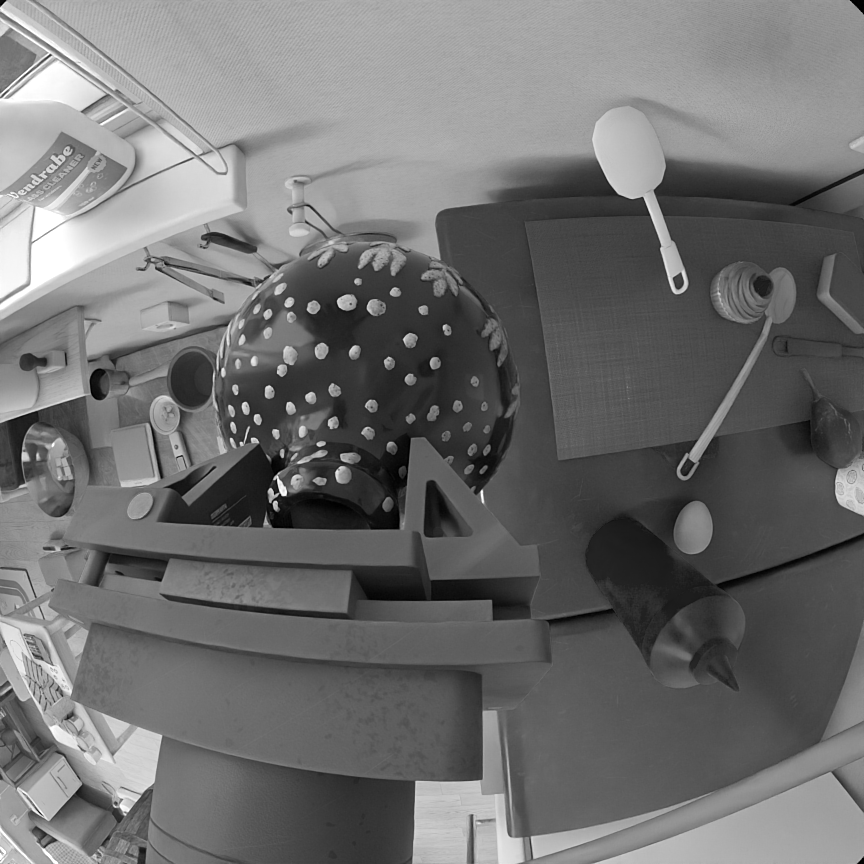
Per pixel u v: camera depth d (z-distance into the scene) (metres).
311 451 0.116
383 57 0.219
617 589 0.330
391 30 0.192
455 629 0.063
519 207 0.390
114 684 0.059
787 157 0.326
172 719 0.056
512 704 0.099
